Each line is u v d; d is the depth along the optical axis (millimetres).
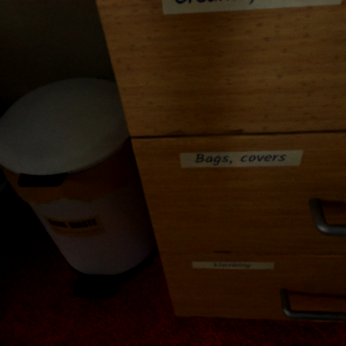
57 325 745
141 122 277
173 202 353
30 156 530
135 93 257
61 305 775
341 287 468
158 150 299
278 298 510
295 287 478
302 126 268
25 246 897
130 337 711
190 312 578
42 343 722
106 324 735
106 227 652
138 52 232
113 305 762
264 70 235
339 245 390
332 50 220
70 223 625
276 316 563
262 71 235
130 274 798
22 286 818
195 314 584
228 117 267
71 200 576
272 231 379
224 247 412
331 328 682
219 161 303
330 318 453
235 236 393
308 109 256
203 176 320
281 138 278
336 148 282
